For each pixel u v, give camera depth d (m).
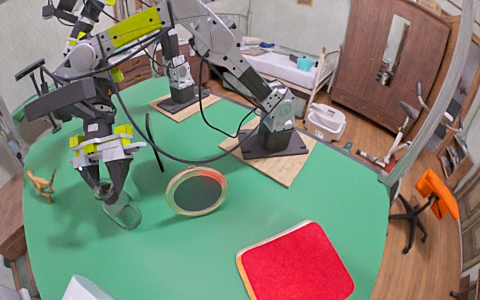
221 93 2.658
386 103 1.825
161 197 0.398
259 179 0.446
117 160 0.248
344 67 2.035
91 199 0.371
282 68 1.936
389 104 1.793
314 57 2.395
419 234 0.904
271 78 2.102
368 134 2.036
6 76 0.632
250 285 0.257
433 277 0.530
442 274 0.489
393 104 1.744
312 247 0.304
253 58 2.129
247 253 0.302
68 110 0.186
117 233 0.317
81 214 0.334
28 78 0.893
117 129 0.271
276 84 0.418
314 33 2.453
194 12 0.209
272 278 0.264
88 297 0.149
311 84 1.821
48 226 0.283
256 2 2.725
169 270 0.276
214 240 0.329
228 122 0.628
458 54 0.104
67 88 0.140
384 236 0.301
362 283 0.231
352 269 0.260
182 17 0.209
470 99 0.792
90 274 0.234
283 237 0.325
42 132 1.279
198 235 0.335
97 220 0.331
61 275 0.206
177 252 0.305
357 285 0.231
